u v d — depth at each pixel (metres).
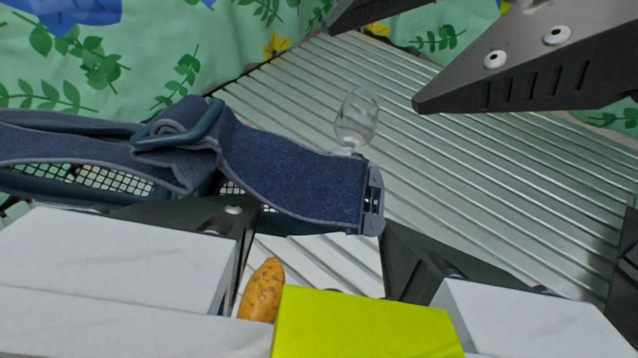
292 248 0.458
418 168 0.568
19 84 0.431
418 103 0.102
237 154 0.102
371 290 0.426
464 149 0.604
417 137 0.618
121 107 0.560
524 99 0.096
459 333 0.068
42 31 0.414
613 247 0.495
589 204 0.536
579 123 2.067
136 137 0.084
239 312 0.362
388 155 0.591
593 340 0.071
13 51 0.405
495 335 0.066
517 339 0.066
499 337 0.065
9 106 0.424
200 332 0.050
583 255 0.475
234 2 0.633
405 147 0.600
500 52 0.090
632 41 0.078
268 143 0.110
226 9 0.600
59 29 0.429
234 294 0.098
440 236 0.483
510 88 0.094
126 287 0.055
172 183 0.092
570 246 0.484
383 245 0.131
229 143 0.101
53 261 0.056
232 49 0.658
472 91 0.096
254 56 0.739
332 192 0.107
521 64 0.087
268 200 0.104
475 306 0.072
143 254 0.062
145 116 0.606
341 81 0.721
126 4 0.474
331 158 0.110
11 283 0.051
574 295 0.436
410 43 0.822
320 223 0.105
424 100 0.101
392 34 0.832
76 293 0.052
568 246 0.484
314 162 0.109
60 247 0.059
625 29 0.076
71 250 0.059
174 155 0.094
